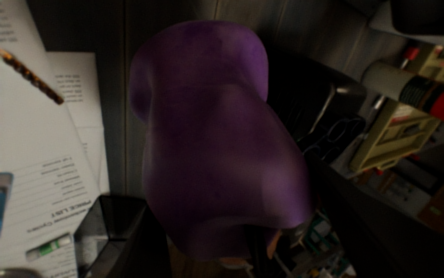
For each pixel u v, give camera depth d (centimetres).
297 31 36.3
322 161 8.6
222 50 12.6
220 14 28.9
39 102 24.1
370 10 39.9
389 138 79.2
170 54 12.2
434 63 59.9
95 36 23.6
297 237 219.8
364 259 6.8
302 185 8.0
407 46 54.9
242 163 7.7
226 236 9.3
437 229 292.3
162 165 8.3
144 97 13.8
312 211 8.5
